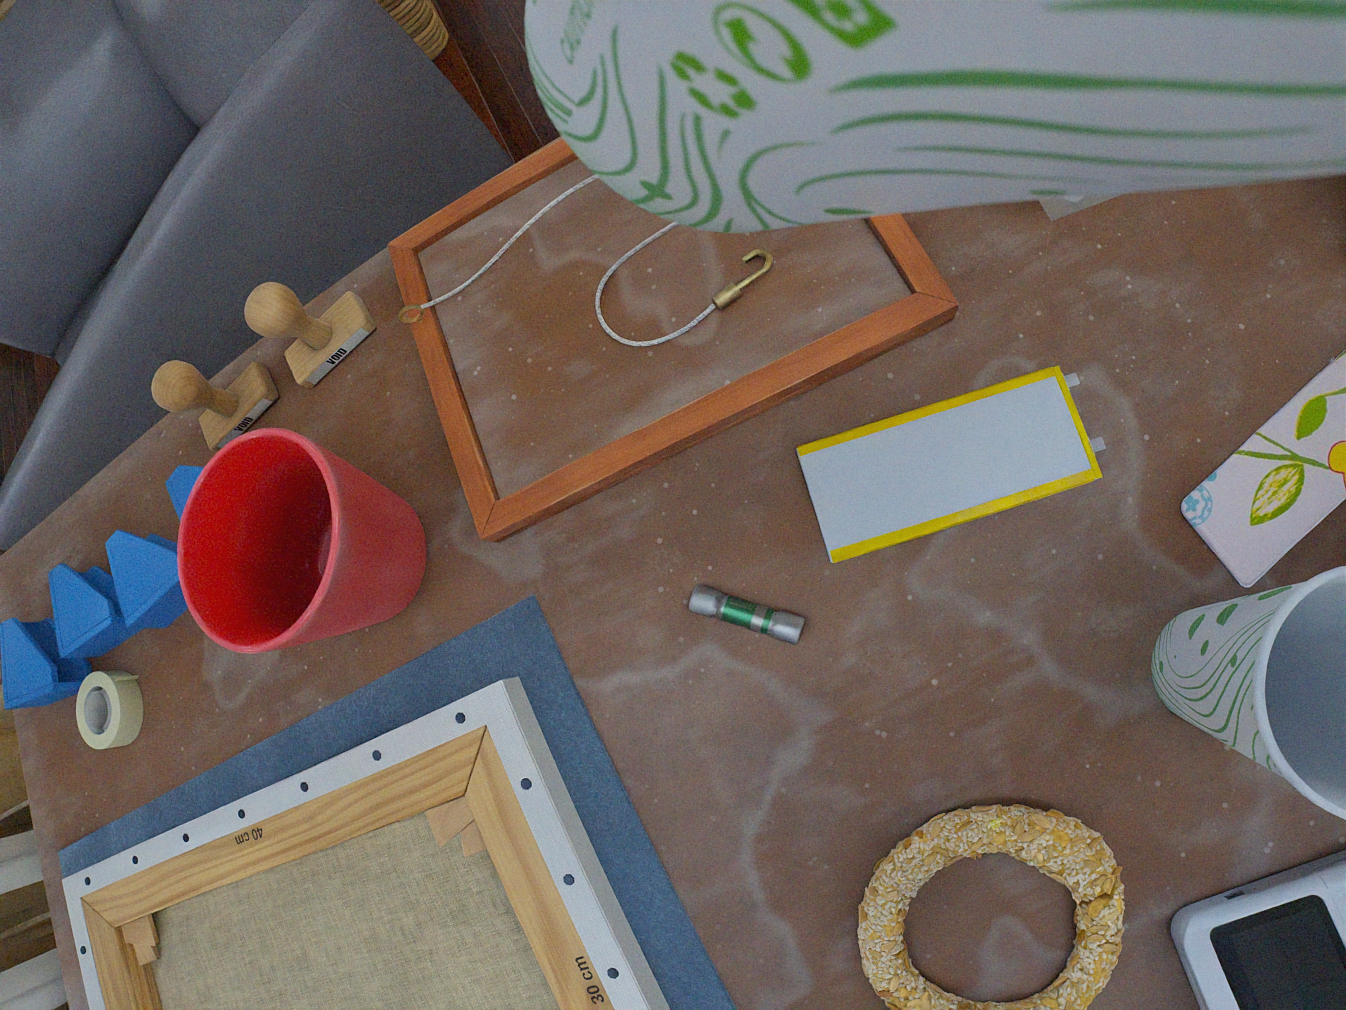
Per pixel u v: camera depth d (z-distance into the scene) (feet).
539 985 1.032
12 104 2.515
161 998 1.225
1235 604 0.719
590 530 1.161
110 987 1.197
